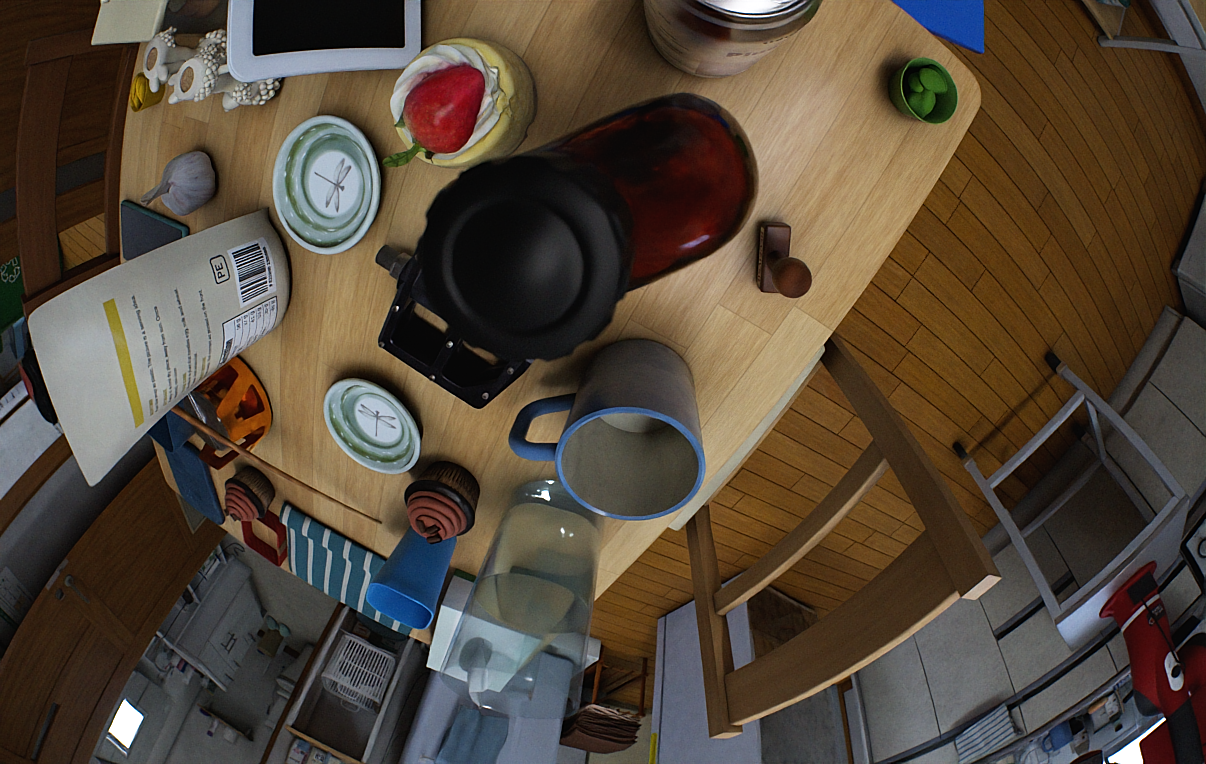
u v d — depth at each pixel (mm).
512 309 63
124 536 1024
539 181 54
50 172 204
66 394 121
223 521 517
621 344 289
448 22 197
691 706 1213
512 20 196
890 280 900
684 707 1232
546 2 189
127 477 1260
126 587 1029
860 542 1357
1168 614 403
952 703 1021
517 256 58
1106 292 758
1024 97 583
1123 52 352
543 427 345
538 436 350
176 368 205
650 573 1530
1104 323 806
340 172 244
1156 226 582
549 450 254
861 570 1439
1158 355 714
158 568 1273
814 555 1407
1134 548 446
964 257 833
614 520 391
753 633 1257
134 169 243
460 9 192
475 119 184
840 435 1138
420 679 1895
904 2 228
